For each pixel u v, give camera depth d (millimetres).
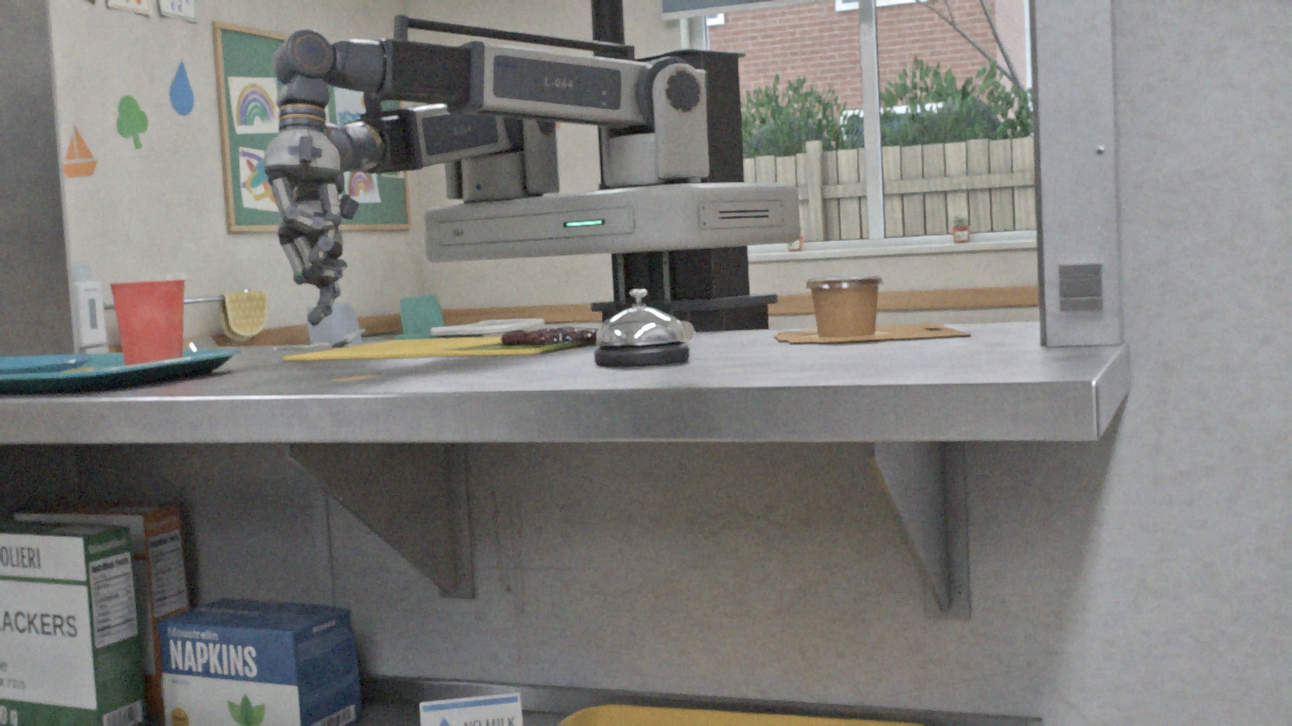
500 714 1366
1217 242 1218
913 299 5431
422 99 1959
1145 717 1273
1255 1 1191
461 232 2308
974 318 5371
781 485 1376
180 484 1633
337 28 5638
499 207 2244
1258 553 1227
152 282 1446
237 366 1563
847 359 1225
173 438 1231
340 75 1879
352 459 1334
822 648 1375
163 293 1454
